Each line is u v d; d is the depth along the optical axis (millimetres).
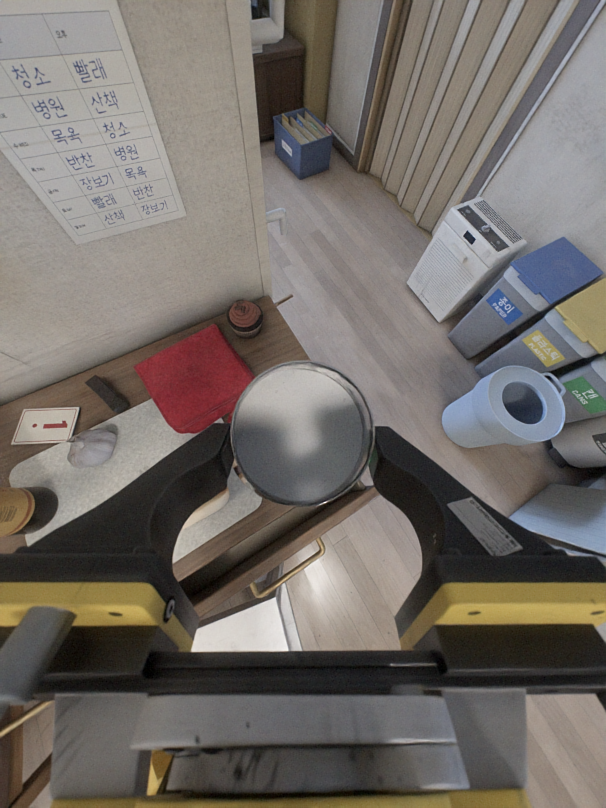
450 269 1294
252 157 319
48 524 370
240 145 304
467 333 1364
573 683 60
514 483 1250
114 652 58
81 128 231
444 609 59
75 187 261
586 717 980
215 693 58
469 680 60
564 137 988
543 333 1050
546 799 899
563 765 931
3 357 370
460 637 62
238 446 137
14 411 421
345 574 1075
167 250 363
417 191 1684
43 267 305
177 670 60
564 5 906
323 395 147
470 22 1107
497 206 1274
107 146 249
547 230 1155
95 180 264
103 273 345
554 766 928
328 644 995
